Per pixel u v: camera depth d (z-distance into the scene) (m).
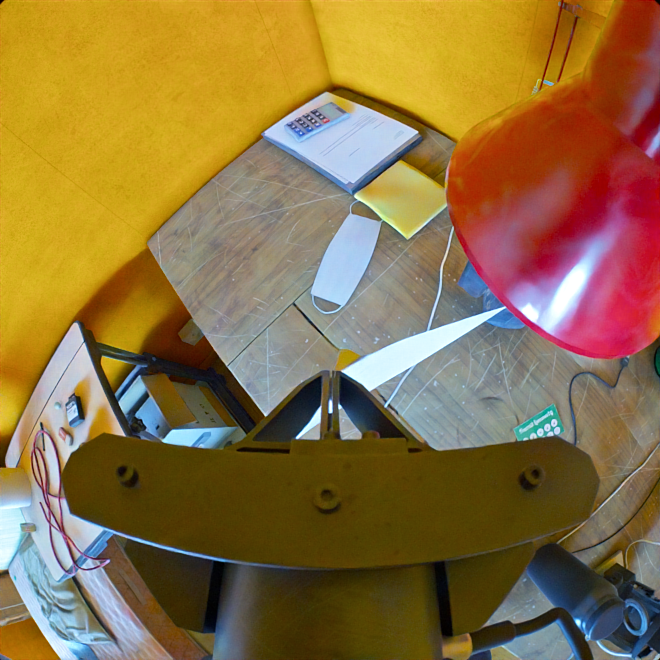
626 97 0.051
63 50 0.221
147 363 0.834
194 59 0.420
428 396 0.457
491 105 0.422
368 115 0.601
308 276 0.547
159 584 0.052
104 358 0.821
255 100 0.601
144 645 0.569
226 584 0.052
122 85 0.363
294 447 0.058
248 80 0.543
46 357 0.624
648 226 0.074
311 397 0.116
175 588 0.052
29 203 0.373
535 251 0.118
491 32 0.283
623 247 0.086
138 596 0.703
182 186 0.652
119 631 0.597
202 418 0.952
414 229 0.515
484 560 0.058
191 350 1.169
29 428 0.574
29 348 0.560
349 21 0.446
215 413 1.065
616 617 0.129
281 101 0.651
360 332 0.503
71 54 0.239
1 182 0.293
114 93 0.364
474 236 0.145
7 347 0.494
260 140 0.674
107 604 0.634
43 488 0.509
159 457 0.050
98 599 0.639
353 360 0.121
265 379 0.515
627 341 0.111
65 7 0.155
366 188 0.556
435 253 0.512
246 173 0.649
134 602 0.670
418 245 0.522
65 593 0.600
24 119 0.257
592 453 0.370
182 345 1.103
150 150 0.519
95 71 0.300
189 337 1.036
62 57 0.230
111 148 0.447
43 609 0.573
